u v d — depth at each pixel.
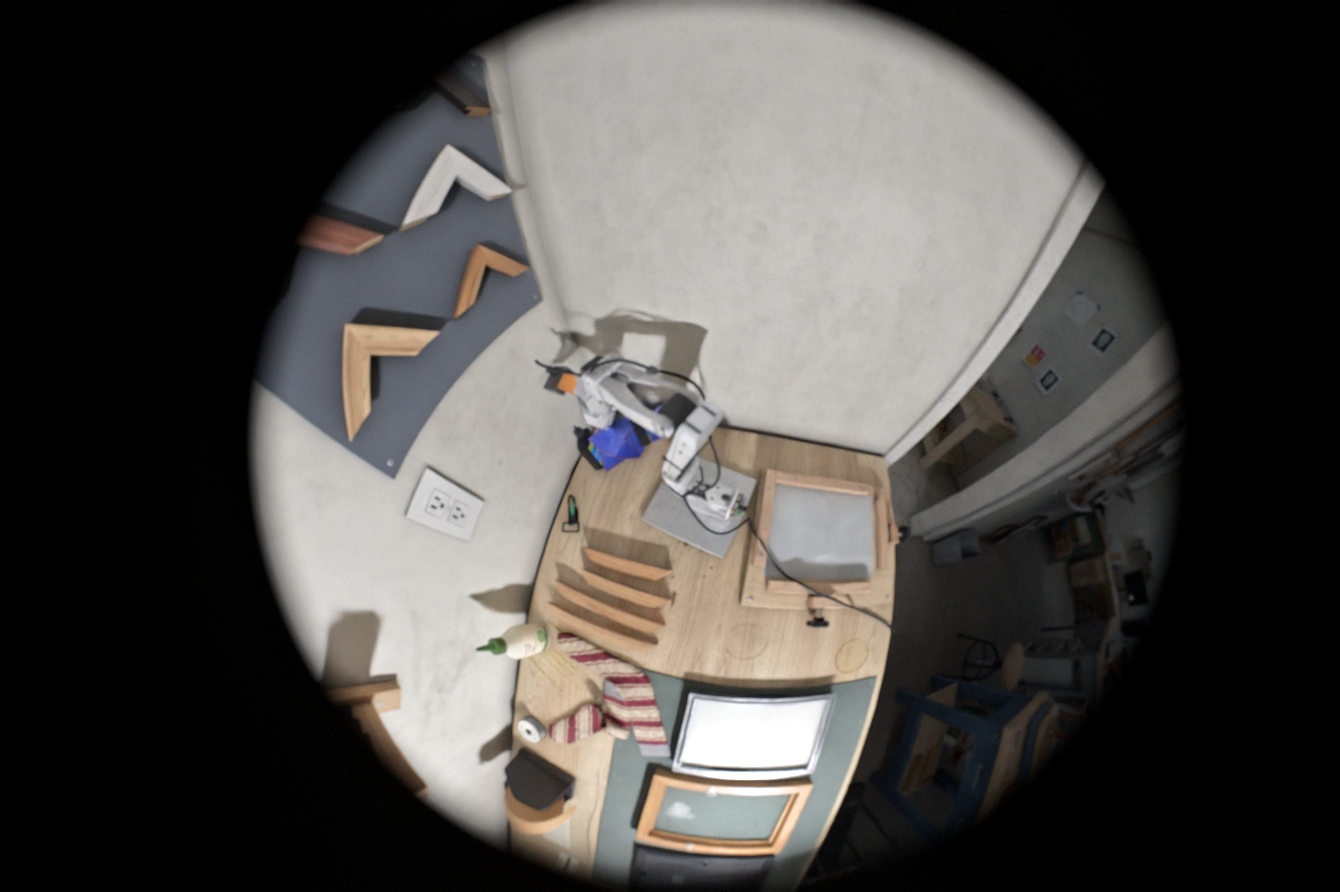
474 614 0.154
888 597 0.298
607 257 0.240
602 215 0.180
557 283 0.273
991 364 0.986
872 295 0.225
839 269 0.212
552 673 0.204
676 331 0.352
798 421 0.486
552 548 0.355
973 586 0.851
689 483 0.362
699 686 0.234
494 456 0.243
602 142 0.085
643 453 0.486
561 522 0.388
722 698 0.209
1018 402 0.730
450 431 0.159
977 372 0.225
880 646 0.253
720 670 0.256
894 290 0.205
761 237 0.202
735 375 0.415
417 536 0.099
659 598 0.313
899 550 1.137
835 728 0.155
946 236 0.107
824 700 0.192
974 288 0.136
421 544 0.102
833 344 0.313
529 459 0.325
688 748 0.143
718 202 0.169
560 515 0.395
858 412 0.420
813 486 0.423
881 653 0.243
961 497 0.806
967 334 0.195
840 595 0.314
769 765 0.113
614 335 0.372
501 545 0.249
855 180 0.105
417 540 0.098
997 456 0.942
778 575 0.342
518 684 0.163
